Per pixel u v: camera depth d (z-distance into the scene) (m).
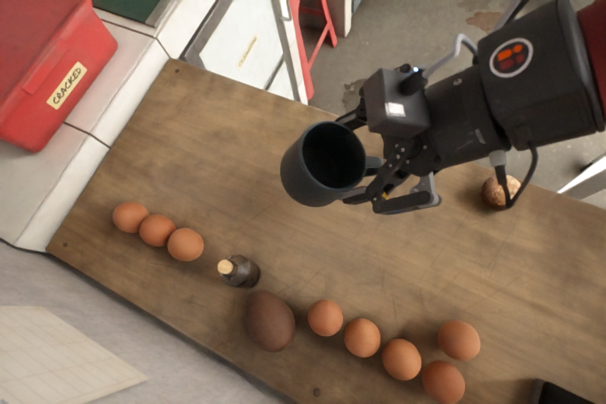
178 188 0.523
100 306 0.439
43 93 0.493
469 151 0.265
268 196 0.497
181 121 0.559
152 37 0.577
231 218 0.495
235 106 0.553
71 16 0.482
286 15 0.964
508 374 0.389
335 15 1.445
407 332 0.417
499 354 0.397
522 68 0.199
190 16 0.620
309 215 0.480
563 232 0.426
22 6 0.508
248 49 0.837
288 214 0.485
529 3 1.459
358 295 0.438
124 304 0.498
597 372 0.378
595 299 0.399
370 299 0.435
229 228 0.491
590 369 0.380
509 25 0.213
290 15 0.875
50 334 0.298
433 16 1.508
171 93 0.580
